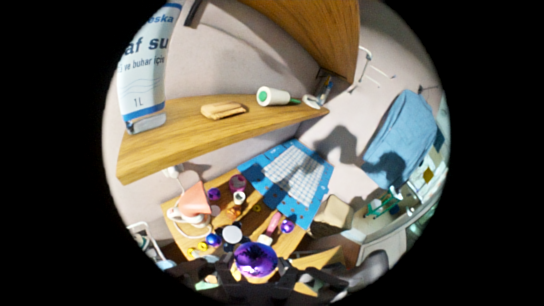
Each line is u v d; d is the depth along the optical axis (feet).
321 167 2.704
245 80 1.074
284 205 1.560
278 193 1.725
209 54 0.609
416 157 1.028
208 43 0.533
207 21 0.378
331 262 0.951
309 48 1.281
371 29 1.133
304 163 2.623
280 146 2.891
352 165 2.719
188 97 0.679
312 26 0.623
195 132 0.422
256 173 1.931
